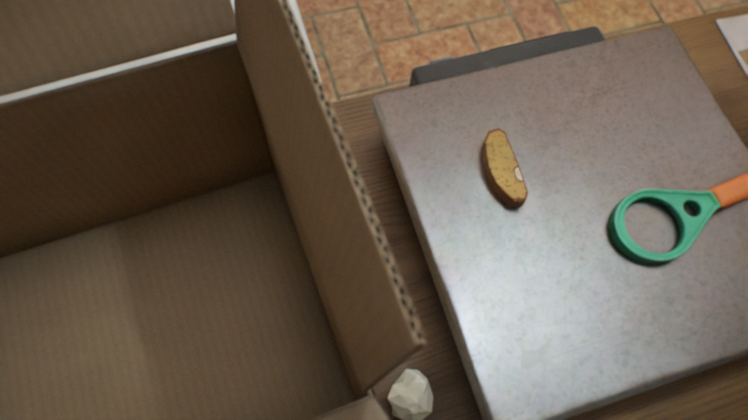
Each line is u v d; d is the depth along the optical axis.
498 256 0.434
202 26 0.344
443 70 0.527
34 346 0.459
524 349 0.407
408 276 0.502
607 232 0.446
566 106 0.490
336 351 0.469
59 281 0.481
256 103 0.418
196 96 0.392
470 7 1.784
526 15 1.782
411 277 0.501
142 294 0.480
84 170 0.419
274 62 0.265
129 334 0.467
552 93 0.495
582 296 0.424
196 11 0.338
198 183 0.499
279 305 0.482
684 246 0.432
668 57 0.516
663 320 0.420
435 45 1.719
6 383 0.447
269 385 0.456
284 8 0.227
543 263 0.433
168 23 0.336
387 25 1.741
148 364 0.458
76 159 0.403
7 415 0.438
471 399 0.463
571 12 1.795
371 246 0.195
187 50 0.631
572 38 0.549
